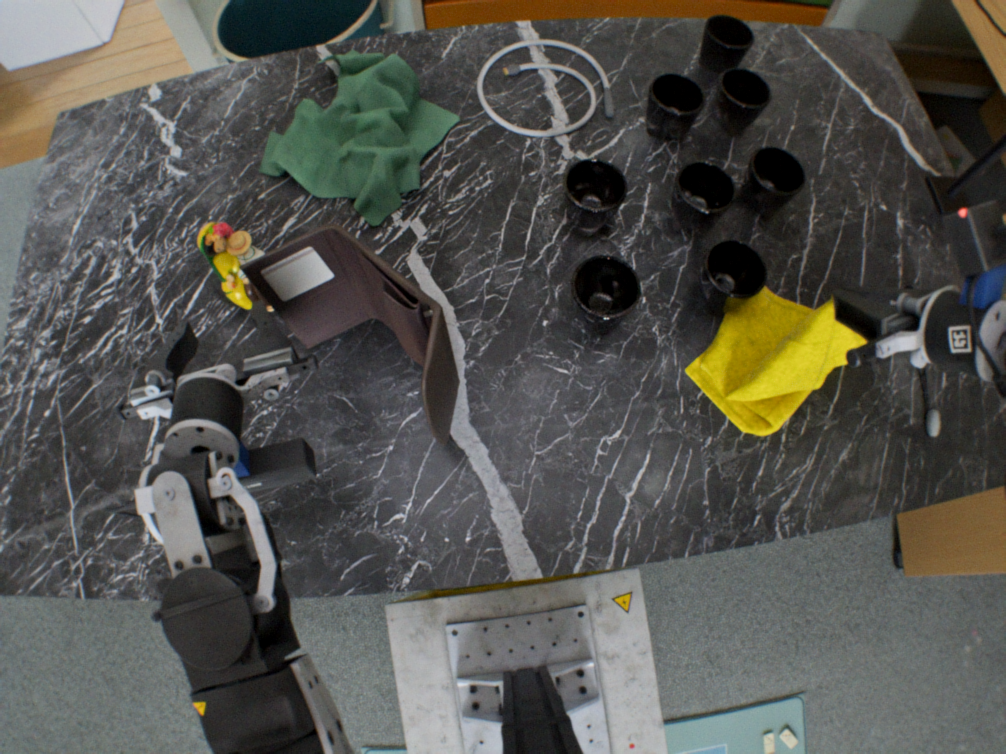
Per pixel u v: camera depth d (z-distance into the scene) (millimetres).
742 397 595
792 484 597
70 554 569
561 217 685
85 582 561
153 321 650
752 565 1289
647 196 694
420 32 776
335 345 640
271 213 689
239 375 455
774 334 633
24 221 1569
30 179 1618
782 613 1255
